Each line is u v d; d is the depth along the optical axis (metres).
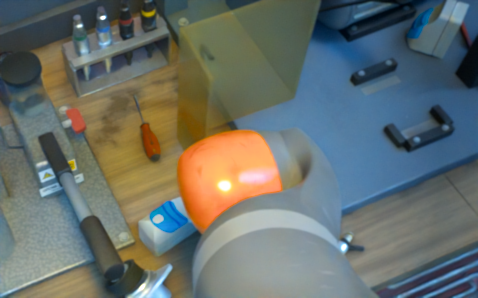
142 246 1.064
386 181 1.055
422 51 1.176
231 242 0.548
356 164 1.076
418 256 1.017
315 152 0.694
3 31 1.244
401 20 1.220
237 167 0.694
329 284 0.487
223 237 0.563
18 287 1.031
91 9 1.280
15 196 1.117
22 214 1.098
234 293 0.516
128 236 1.059
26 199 1.112
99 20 1.127
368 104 1.136
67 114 1.117
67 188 0.910
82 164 1.140
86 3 1.264
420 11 1.235
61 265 1.044
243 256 0.529
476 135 1.086
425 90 1.141
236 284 0.518
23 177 1.136
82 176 1.089
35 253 1.058
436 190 1.073
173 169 1.135
